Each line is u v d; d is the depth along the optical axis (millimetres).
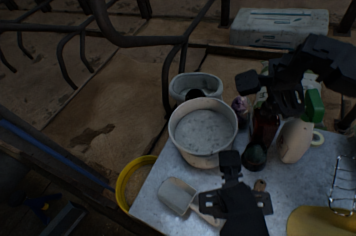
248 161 601
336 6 2072
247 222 259
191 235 550
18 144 757
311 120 448
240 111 645
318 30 1520
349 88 298
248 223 257
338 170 581
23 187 1692
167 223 580
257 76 399
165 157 713
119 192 1012
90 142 1583
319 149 629
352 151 593
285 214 539
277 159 634
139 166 1131
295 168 607
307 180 580
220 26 2317
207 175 645
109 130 1622
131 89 1878
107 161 1441
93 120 1722
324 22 1558
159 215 598
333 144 630
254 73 404
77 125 1722
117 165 1406
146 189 654
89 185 1174
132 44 956
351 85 292
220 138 605
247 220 261
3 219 1548
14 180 1685
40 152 845
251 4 2430
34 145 768
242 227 255
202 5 2660
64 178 1420
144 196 641
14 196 1310
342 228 494
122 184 1057
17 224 1508
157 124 1565
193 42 2000
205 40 2199
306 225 514
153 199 630
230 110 610
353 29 1872
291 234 508
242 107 635
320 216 505
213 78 1295
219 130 622
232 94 1609
